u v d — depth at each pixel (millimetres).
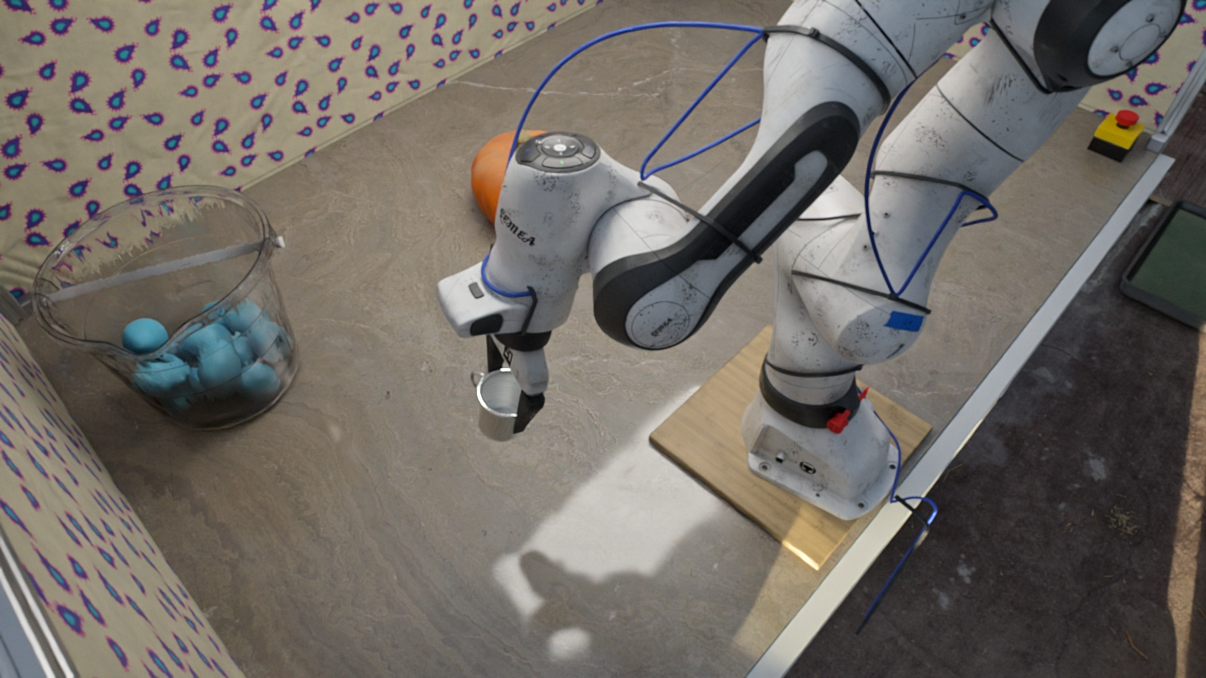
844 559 965
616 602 938
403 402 1151
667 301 598
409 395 1159
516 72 1758
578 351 1203
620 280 599
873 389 1115
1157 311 2355
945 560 1859
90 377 1207
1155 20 507
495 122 1628
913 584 1823
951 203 698
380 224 1423
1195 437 2053
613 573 962
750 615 920
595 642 907
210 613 947
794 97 554
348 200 1474
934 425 1086
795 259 805
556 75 1742
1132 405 2130
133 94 1264
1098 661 1686
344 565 983
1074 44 525
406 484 1058
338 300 1298
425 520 1021
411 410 1141
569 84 1715
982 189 692
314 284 1326
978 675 1680
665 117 1615
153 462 1097
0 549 355
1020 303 1232
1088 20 510
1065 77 557
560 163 611
